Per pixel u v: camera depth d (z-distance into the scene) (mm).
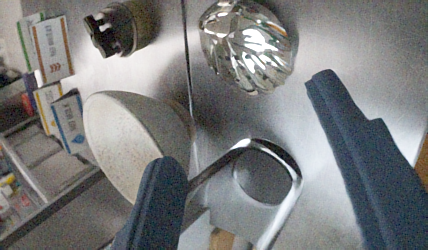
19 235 287
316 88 82
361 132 57
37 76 504
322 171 208
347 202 206
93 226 283
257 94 209
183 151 223
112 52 229
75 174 1474
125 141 291
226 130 251
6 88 3026
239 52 178
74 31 333
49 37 333
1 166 2450
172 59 250
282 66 181
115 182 285
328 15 153
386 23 132
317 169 211
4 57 4067
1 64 4332
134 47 239
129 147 293
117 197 323
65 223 285
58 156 1700
